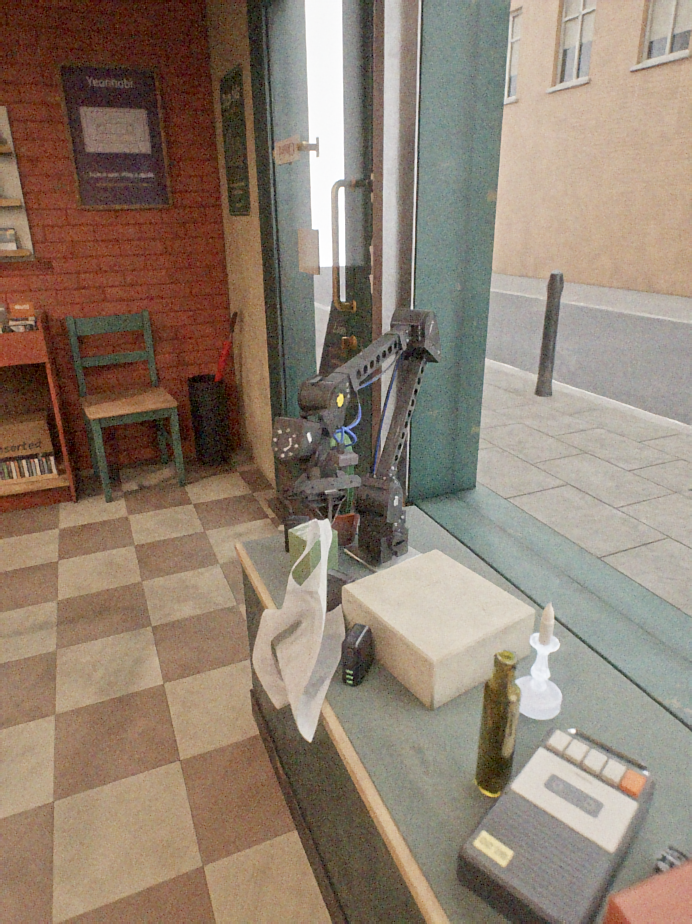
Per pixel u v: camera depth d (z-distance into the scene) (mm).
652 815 793
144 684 1800
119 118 2854
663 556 2431
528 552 1421
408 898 775
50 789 1467
